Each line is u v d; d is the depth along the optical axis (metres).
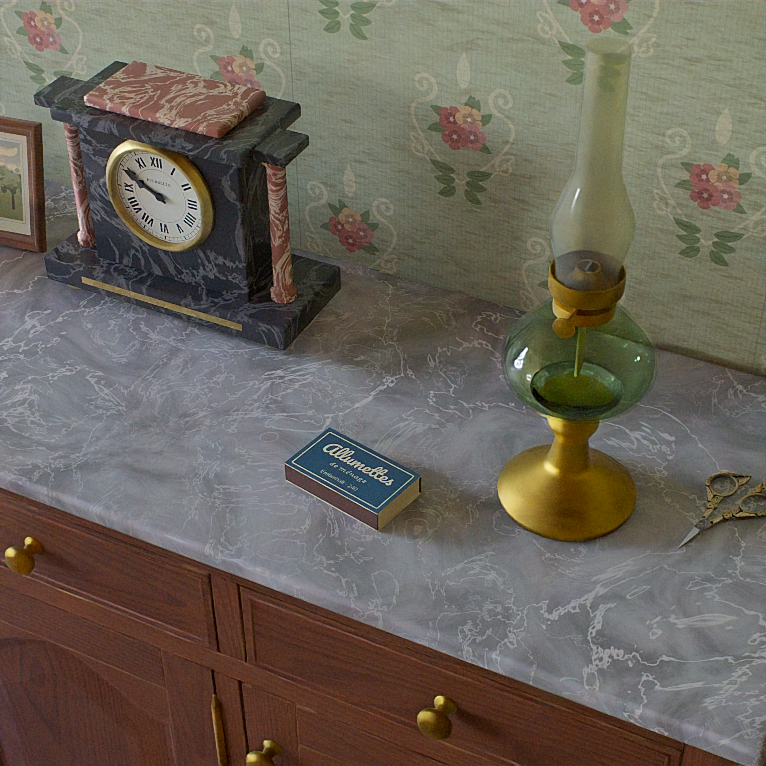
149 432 1.400
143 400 1.439
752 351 1.473
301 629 1.308
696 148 1.370
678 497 1.322
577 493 1.283
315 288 1.514
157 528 1.297
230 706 1.438
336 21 1.474
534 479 1.299
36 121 1.756
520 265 1.545
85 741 1.623
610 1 1.325
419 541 1.281
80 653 1.514
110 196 1.484
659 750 1.177
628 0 1.316
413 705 1.297
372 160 1.555
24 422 1.414
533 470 1.306
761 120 1.324
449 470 1.353
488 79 1.431
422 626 1.204
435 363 1.481
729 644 1.185
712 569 1.251
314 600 1.244
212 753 1.507
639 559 1.261
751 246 1.404
